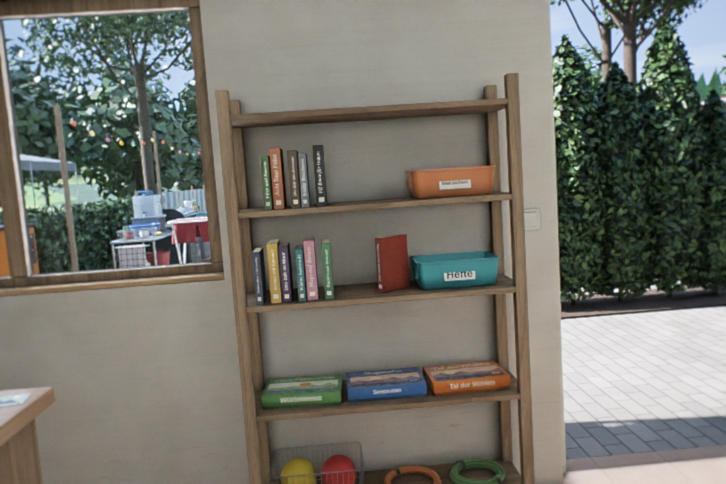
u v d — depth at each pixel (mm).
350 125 2339
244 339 2071
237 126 2216
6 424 1100
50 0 2297
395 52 2322
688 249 5331
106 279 2410
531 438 2166
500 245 2365
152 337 2372
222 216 2343
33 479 1239
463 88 2350
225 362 2399
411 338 2434
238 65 2293
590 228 5262
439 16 2319
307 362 2418
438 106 2037
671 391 3440
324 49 2305
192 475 2435
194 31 2339
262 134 2322
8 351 2345
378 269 2165
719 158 5354
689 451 2734
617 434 2950
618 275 5372
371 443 2466
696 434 2895
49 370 2361
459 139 2368
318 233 2371
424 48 2327
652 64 5312
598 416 3171
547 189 2408
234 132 2265
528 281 2439
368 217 2377
